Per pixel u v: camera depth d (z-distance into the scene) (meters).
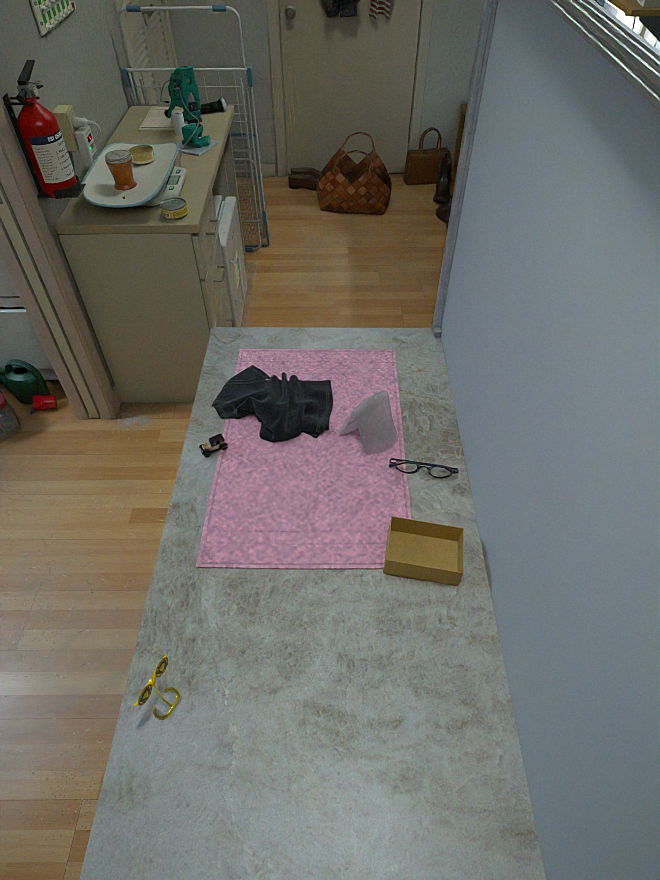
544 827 0.745
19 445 2.284
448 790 0.806
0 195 1.675
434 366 1.413
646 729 0.504
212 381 1.380
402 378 1.384
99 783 1.493
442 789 0.807
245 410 1.282
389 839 0.768
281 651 0.939
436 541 1.073
